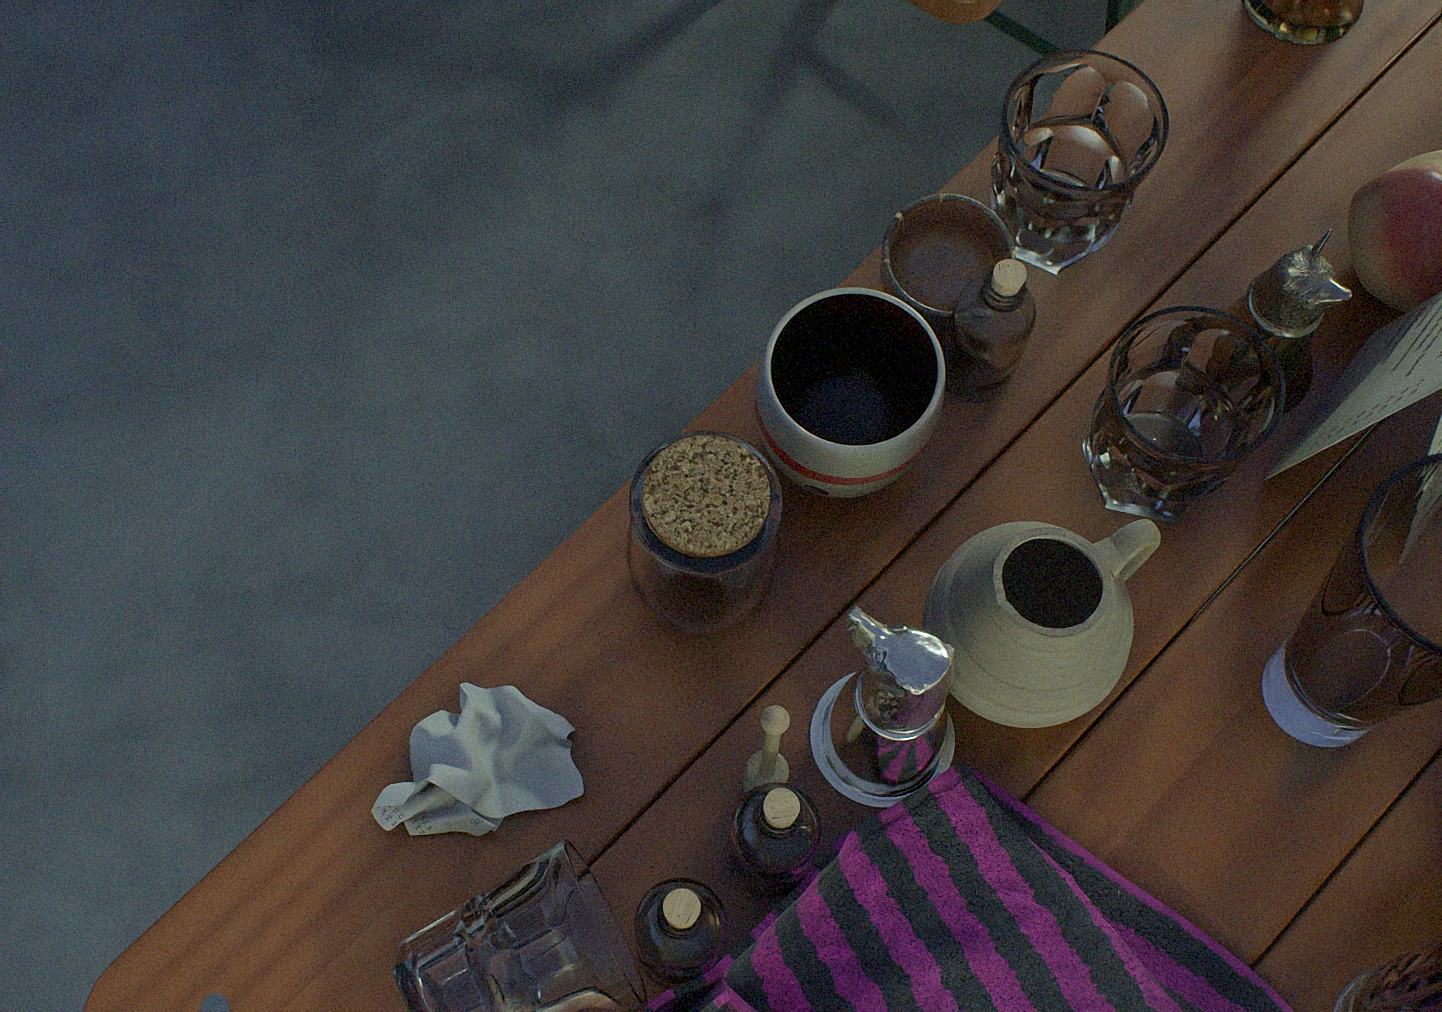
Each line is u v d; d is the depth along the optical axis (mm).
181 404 1777
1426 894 843
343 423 1772
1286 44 1003
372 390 1784
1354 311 947
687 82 1909
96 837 1631
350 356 1797
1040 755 864
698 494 802
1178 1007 805
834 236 1847
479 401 1781
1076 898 819
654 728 868
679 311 1817
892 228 909
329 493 1746
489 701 870
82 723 1666
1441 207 882
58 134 1881
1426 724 871
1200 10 1011
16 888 1615
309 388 1784
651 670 877
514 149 1880
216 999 822
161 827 1634
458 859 845
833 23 1935
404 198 1859
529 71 1912
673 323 1812
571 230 1847
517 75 1910
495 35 1927
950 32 1932
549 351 1800
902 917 831
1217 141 982
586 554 898
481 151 1878
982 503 909
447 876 843
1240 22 1008
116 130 1883
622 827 852
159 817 1637
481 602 1709
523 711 859
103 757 1656
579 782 850
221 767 1653
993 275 837
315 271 1829
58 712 1670
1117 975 804
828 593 892
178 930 833
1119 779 861
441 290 1823
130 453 1759
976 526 904
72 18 1929
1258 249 959
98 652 1690
